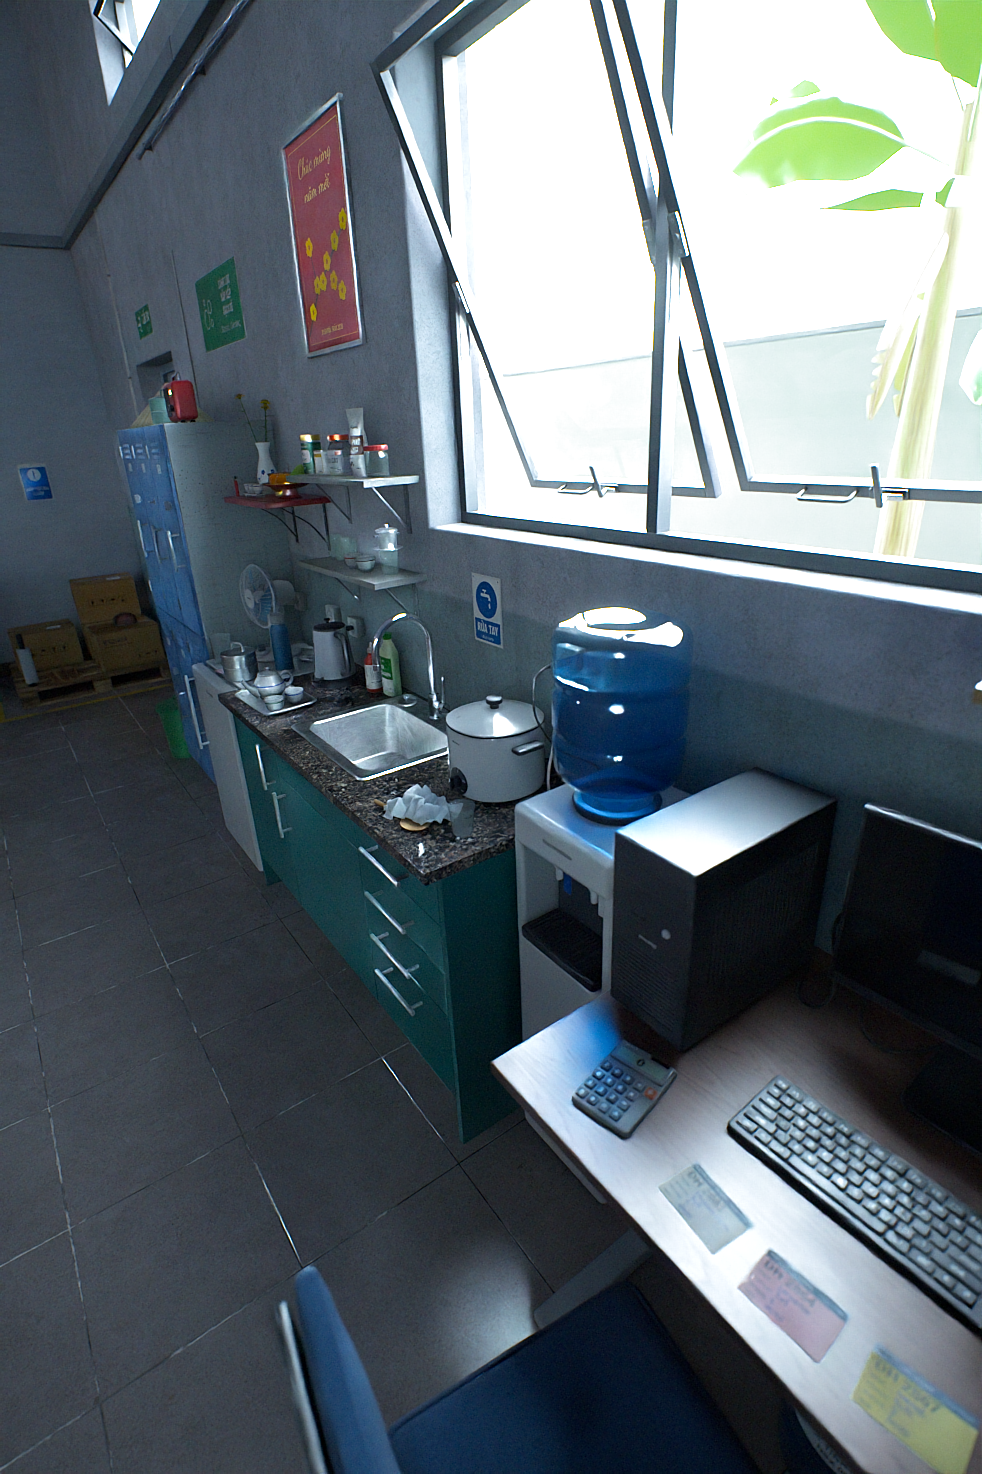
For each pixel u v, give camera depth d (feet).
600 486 6.843
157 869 10.426
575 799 4.977
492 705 5.898
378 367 7.316
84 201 14.665
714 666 4.818
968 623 3.484
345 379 7.946
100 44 12.058
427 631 7.327
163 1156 6.218
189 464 9.532
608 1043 4.049
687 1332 4.832
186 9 8.414
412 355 6.765
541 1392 3.326
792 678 4.358
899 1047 3.922
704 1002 3.893
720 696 4.842
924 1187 3.139
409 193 6.254
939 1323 2.720
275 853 9.029
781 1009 4.217
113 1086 6.923
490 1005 5.861
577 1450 3.131
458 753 5.843
